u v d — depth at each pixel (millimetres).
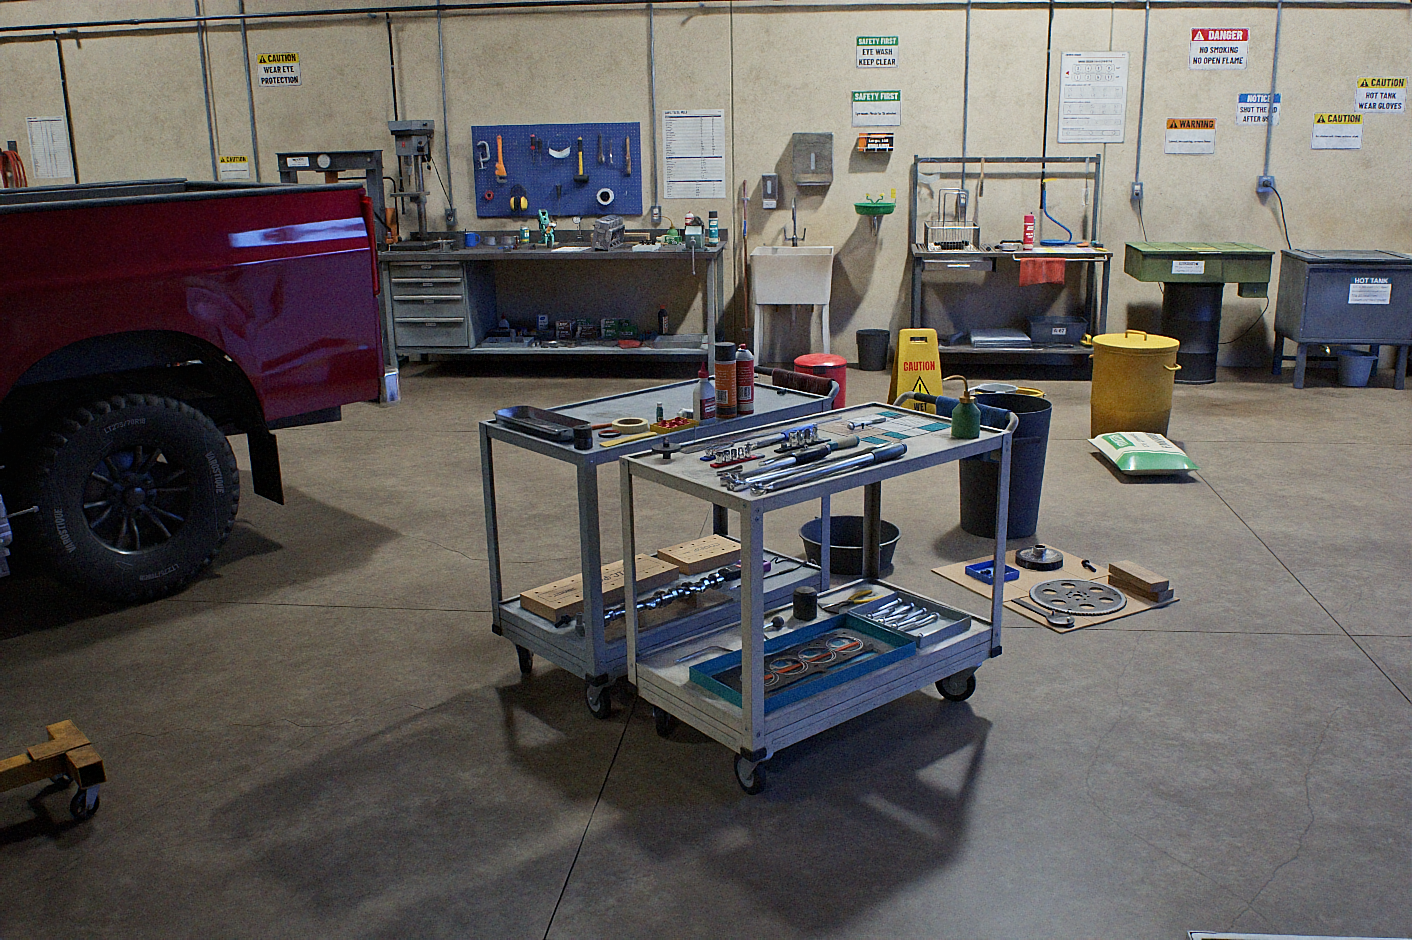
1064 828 3079
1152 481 5999
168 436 4586
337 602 4644
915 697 3804
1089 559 4958
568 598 3860
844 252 8826
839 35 8407
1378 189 8266
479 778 3372
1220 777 3295
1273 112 8208
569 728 3648
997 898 2805
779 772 3380
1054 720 3638
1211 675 3904
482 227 9083
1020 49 8293
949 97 8438
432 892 2865
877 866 2940
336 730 3651
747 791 3264
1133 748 3463
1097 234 8581
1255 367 8683
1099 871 2896
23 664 4123
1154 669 3957
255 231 4680
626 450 3462
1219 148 8319
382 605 4609
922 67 8403
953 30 8310
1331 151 8235
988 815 3146
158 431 4553
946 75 8399
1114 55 8228
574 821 3156
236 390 4920
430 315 8568
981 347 8315
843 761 3432
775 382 4279
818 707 3243
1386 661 3967
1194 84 8222
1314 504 5599
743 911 2780
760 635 3040
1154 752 3437
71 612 4576
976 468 5167
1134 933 2667
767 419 3821
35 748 3187
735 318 9064
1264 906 2742
